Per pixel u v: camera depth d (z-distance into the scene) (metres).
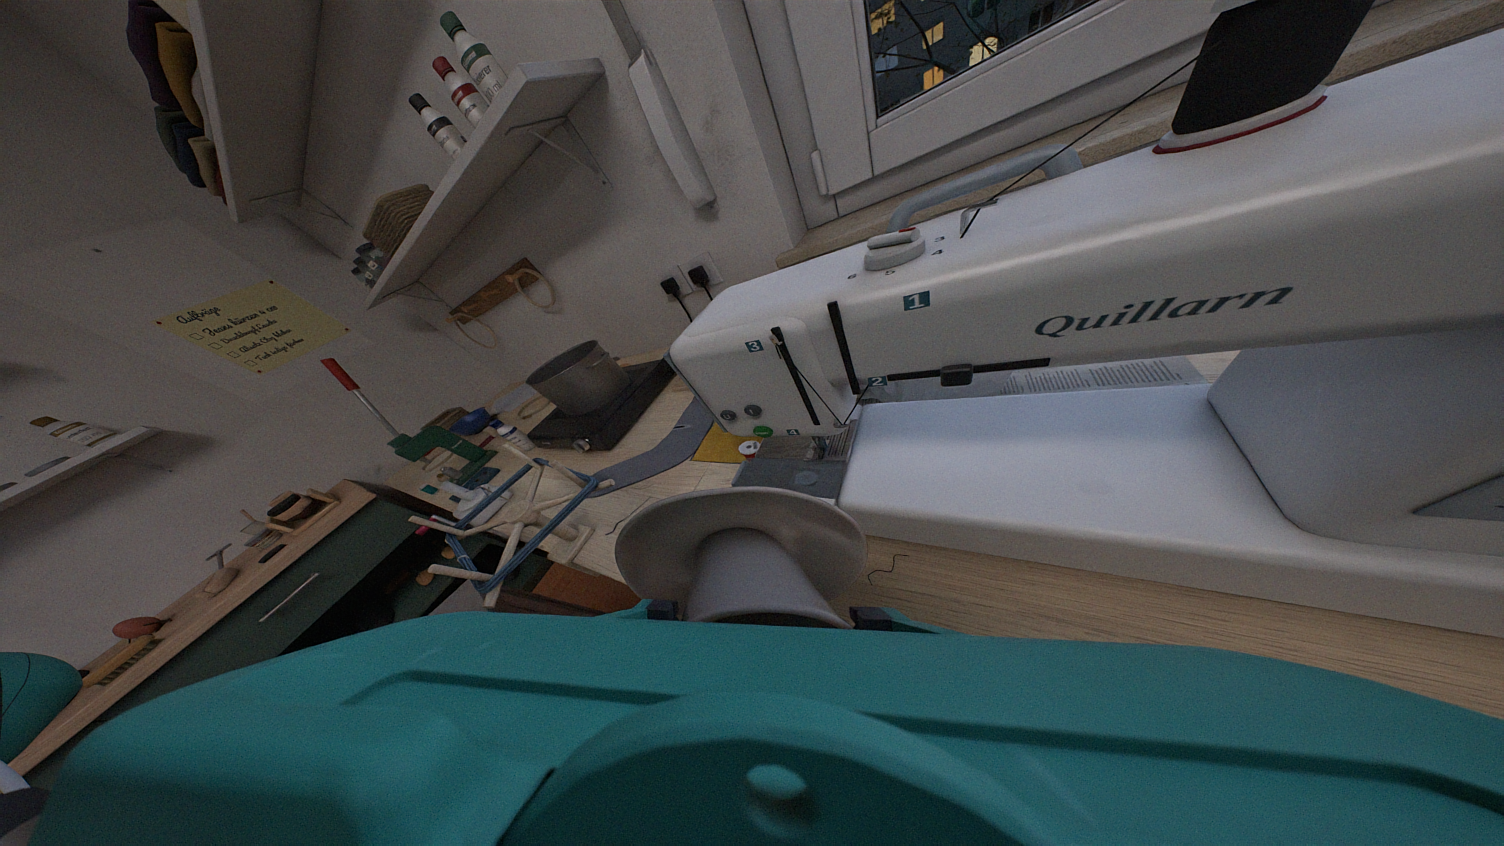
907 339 0.160
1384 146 0.083
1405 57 0.314
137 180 0.943
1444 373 0.112
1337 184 0.085
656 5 0.445
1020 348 0.145
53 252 0.858
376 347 1.343
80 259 0.884
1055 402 0.264
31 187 0.836
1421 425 0.117
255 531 1.050
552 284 0.986
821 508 0.144
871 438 0.318
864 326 0.162
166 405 0.987
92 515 0.905
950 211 0.526
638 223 0.725
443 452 1.287
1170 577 0.201
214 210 1.042
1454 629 0.158
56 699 0.232
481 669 0.066
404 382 1.414
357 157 0.829
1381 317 0.100
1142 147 0.410
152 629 0.839
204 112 0.677
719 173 0.590
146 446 0.964
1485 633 0.153
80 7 0.734
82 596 0.897
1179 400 0.226
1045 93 0.450
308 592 0.907
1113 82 0.434
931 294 0.140
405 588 1.267
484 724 0.052
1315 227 0.090
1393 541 0.142
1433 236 0.084
